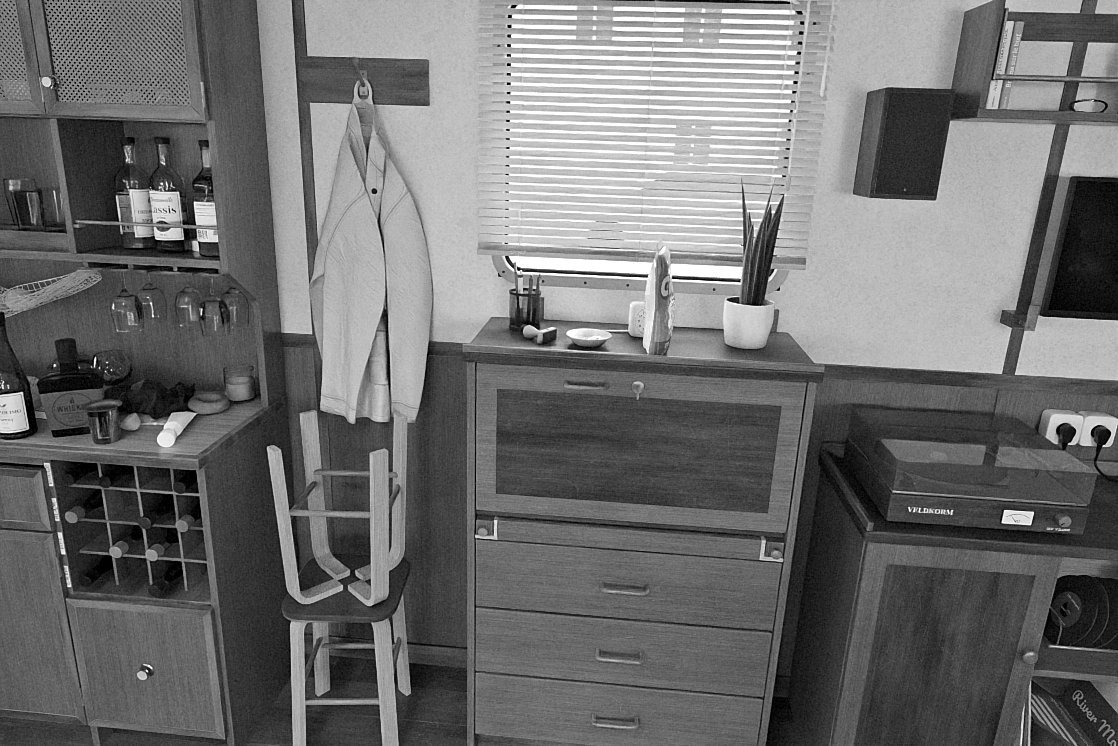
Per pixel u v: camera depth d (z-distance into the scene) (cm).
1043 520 162.7
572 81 179.6
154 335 210.8
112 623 185.3
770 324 176.6
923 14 172.6
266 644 210.4
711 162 181.6
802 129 181.7
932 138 165.7
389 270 192.6
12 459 176.6
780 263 186.4
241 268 184.2
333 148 193.8
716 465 170.2
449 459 216.0
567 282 197.7
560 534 179.3
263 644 208.5
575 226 189.3
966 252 186.7
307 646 238.0
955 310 190.9
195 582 190.9
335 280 195.6
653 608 182.5
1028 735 183.9
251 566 198.7
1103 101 162.8
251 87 183.8
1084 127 176.2
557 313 200.8
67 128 175.2
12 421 174.4
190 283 205.3
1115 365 191.2
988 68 159.1
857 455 188.0
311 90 188.6
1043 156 178.8
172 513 188.1
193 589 188.3
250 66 182.7
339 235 192.6
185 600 183.8
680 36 174.5
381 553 180.2
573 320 200.9
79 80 167.5
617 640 186.0
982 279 188.2
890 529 165.1
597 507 176.1
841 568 182.7
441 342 205.1
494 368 168.6
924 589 167.5
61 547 182.4
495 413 171.7
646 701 190.4
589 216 188.7
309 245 201.2
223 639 186.2
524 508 178.0
